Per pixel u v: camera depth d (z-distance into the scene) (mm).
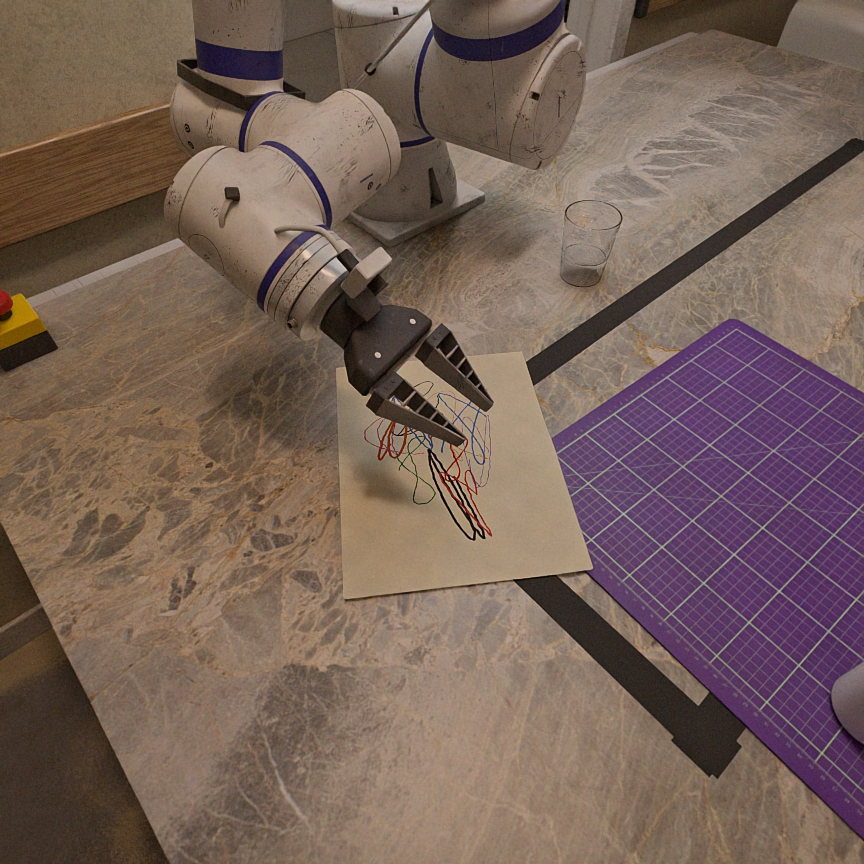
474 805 470
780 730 501
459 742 498
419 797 473
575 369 779
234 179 527
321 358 792
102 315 849
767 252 945
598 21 1548
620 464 677
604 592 583
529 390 754
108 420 724
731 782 480
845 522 628
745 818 464
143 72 887
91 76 848
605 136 1200
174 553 610
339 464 681
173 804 470
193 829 460
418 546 614
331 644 551
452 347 597
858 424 714
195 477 670
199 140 648
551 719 510
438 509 642
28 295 960
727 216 1012
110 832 1146
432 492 656
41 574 595
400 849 452
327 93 3336
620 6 1473
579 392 752
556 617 566
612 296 875
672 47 1513
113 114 893
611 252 945
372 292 522
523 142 755
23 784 1197
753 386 754
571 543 612
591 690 525
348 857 449
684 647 545
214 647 549
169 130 937
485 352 799
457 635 556
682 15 1682
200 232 534
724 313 850
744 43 1530
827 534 619
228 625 562
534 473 668
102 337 819
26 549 613
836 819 464
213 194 522
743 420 718
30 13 766
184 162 981
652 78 1387
